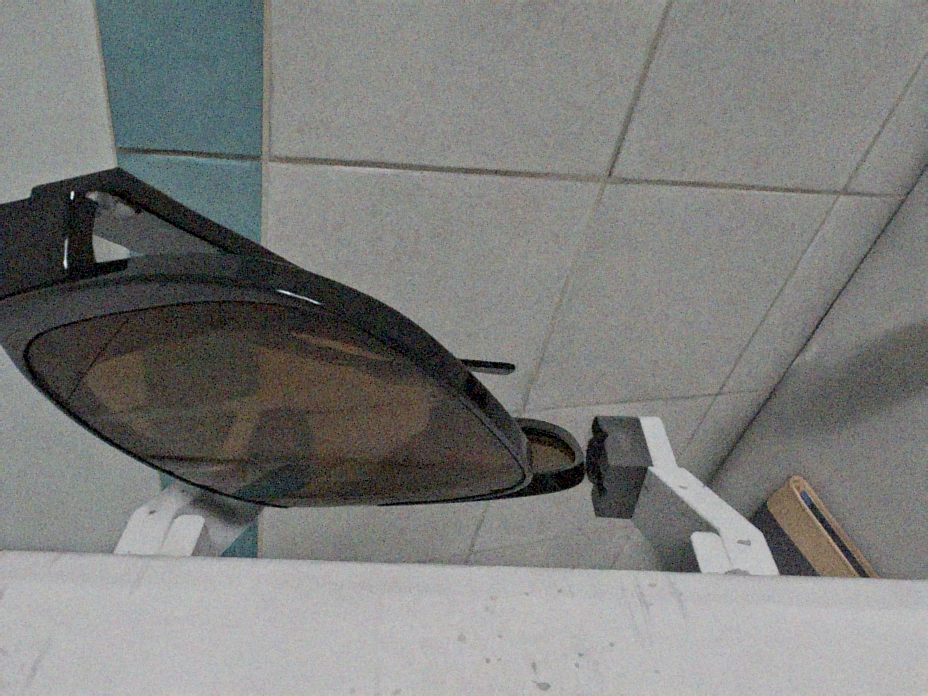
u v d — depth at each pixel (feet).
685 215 1.066
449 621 0.312
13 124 0.721
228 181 0.797
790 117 0.998
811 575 1.371
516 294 1.067
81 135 0.749
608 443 0.453
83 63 0.703
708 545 0.381
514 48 0.797
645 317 1.203
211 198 0.805
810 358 1.405
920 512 1.198
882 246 1.244
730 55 0.895
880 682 0.295
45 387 0.257
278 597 0.319
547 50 0.812
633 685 0.291
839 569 1.303
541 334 1.149
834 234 1.212
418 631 0.307
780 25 0.888
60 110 0.726
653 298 1.175
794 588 0.334
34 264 0.220
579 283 1.094
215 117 0.744
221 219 0.826
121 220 0.263
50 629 0.303
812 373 1.402
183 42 0.685
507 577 0.334
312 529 1.321
